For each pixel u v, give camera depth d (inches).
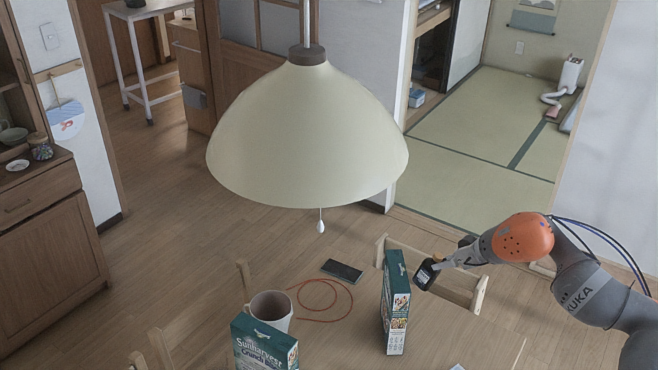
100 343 108.58
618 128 101.20
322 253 87.85
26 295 102.64
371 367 70.00
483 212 145.68
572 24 203.88
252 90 37.18
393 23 116.28
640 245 109.57
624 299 49.30
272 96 35.43
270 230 138.44
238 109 36.84
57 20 108.93
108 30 174.86
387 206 144.42
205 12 140.93
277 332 59.68
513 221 54.37
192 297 119.13
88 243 111.04
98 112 124.21
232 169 35.52
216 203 147.57
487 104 199.62
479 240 58.46
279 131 34.33
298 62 35.30
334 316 76.96
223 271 125.95
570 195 113.05
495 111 195.04
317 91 35.11
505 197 151.51
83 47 115.61
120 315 114.63
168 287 121.51
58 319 113.40
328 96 35.16
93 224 110.17
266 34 132.46
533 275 126.33
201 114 174.20
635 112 98.19
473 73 223.10
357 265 85.65
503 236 54.83
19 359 105.18
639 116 98.13
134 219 141.34
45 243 102.35
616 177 105.78
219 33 141.88
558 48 210.83
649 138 98.94
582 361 106.67
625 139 101.42
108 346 108.01
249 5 131.37
